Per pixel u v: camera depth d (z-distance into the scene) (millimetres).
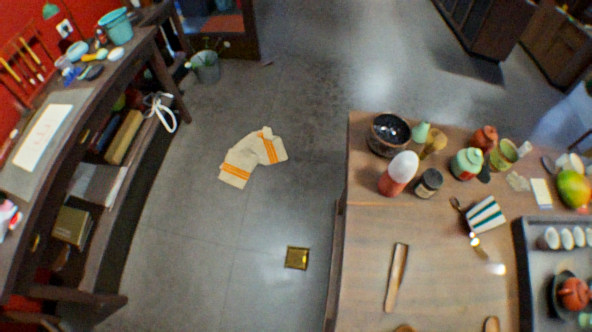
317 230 1246
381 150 598
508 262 451
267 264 1157
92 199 1012
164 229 1252
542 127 1613
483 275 446
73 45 933
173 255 1174
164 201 1346
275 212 1306
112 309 978
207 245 1209
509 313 379
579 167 541
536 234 442
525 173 589
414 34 2334
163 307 1018
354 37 2238
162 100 1390
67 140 646
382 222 543
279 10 2615
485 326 367
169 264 1146
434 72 1954
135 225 1260
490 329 368
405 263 475
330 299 1016
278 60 2025
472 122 1628
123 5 1243
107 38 963
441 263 477
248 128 1621
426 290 448
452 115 1665
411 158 457
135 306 1005
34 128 687
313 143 1542
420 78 1897
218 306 1039
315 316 1012
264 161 1474
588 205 492
